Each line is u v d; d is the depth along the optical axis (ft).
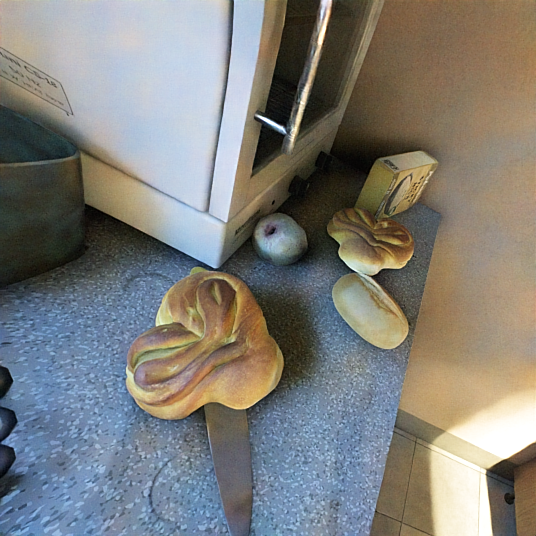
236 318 1.197
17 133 1.184
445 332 3.547
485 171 2.535
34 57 1.152
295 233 1.603
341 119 2.351
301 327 1.553
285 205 2.073
